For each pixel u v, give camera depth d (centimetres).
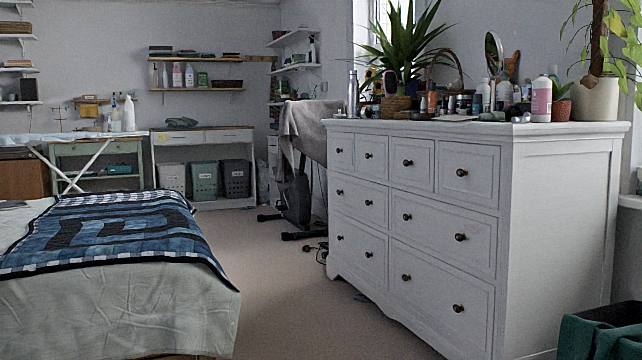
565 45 193.3
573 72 190.6
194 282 160.5
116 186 518.3
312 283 290.7
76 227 192.2
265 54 555.7
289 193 420.6
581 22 185.3
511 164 148.2
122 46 502.9
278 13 554.8
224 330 163.6
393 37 263.6
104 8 492.4
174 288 158.1
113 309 152.3
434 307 193.6
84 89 495.7
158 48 495.1
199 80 520.7
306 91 490.0
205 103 539.6
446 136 178.0
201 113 539.5
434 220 189.8
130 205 237.1
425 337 199.0
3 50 465.9
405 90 261.2
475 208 165.9
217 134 504.8
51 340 145.5
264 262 332.9
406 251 211.3
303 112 358.5
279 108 560.9
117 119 376.5
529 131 145.7
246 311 251.1
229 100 547.9
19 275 143.2
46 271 146.0
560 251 160.5
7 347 141.2
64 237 177.1
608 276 169.2
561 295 163.3
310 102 364.4
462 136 169.2
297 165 480.3
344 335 222.2
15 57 470.3
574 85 155.7
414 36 273.9
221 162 524.2
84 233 181.5
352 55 380.1
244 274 308.8
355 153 254.9
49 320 145.6
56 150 457.1
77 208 231.5
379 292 237.9
